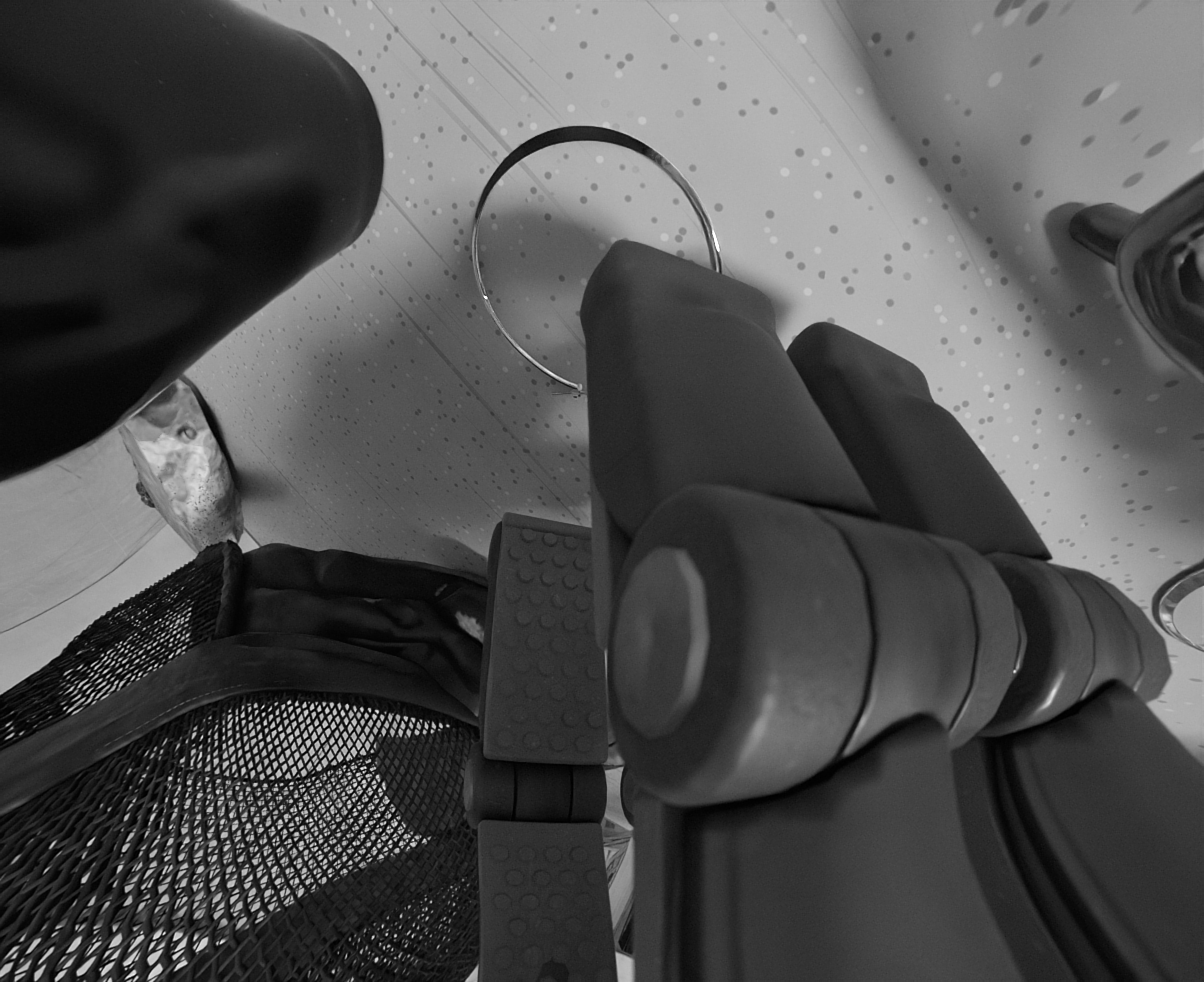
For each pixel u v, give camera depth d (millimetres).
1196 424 71
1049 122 56
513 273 114
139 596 212
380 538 227
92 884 95
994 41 54
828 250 86
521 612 85
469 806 69
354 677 151
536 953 50
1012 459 93
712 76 73
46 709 149
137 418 195
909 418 52
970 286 77
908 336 89
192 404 216
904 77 60
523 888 58
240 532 283
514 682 77
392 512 207
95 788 109
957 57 56
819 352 63
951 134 62
